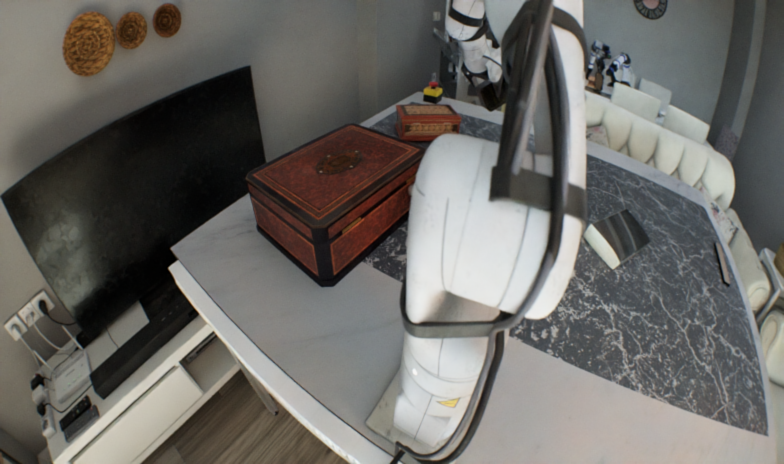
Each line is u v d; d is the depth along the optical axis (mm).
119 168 789
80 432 537
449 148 163
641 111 1852
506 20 193
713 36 1665
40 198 558
